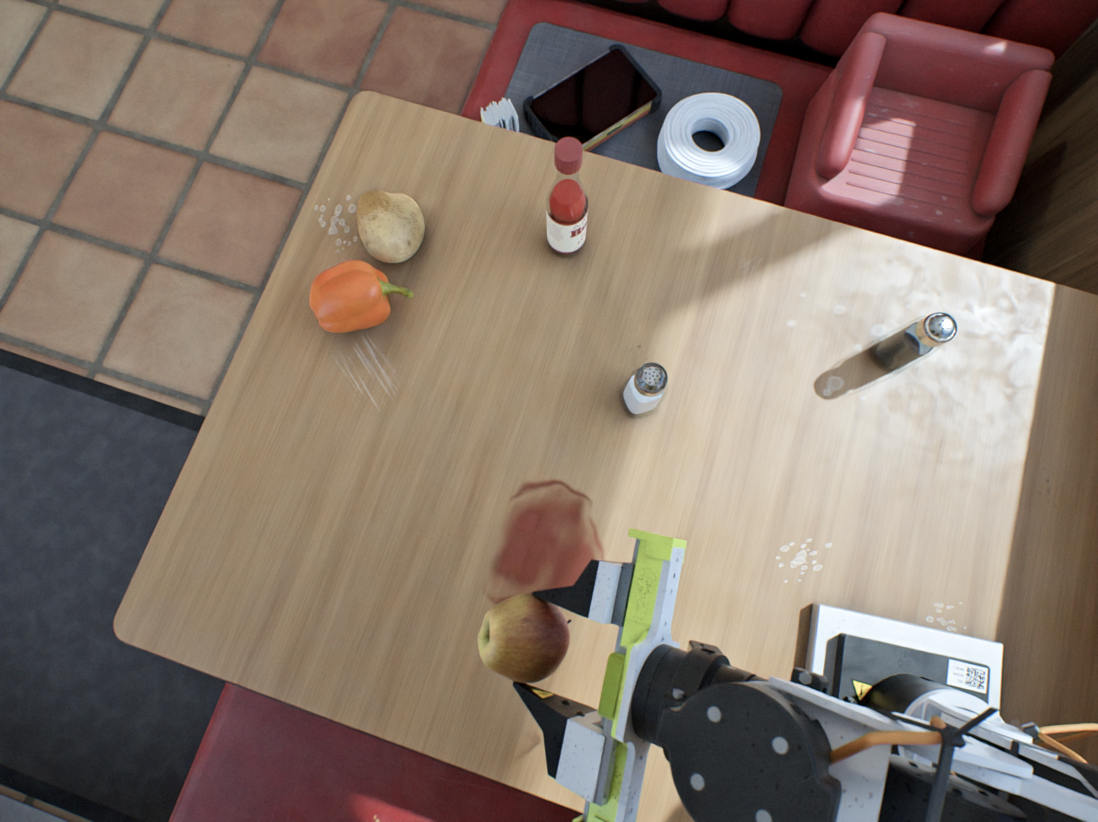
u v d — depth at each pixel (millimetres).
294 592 621
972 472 638
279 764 852
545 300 686
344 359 674
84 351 1475
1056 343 666
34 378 1455
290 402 665
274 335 681
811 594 614
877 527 627
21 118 1617
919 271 687
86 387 1450
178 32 1669
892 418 651
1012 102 869
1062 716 587
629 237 701
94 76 1643
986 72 879
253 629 614
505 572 622
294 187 1566
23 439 1423
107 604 1340
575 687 598
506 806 837
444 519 635
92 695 1300
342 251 702
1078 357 663
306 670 605
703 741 251
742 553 623
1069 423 647
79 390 1447
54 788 1263
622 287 688
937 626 606
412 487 643
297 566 627
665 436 651
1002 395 655
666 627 362
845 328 674
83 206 1558
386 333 680
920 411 652
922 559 620
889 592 613
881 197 911
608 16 1112
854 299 681
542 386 664
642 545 373
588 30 1106
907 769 265
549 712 375
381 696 599
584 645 607
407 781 845
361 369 671
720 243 698
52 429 1427
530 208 711
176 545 633
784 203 1013
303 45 1654
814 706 266
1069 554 619
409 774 847
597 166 721
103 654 1318
